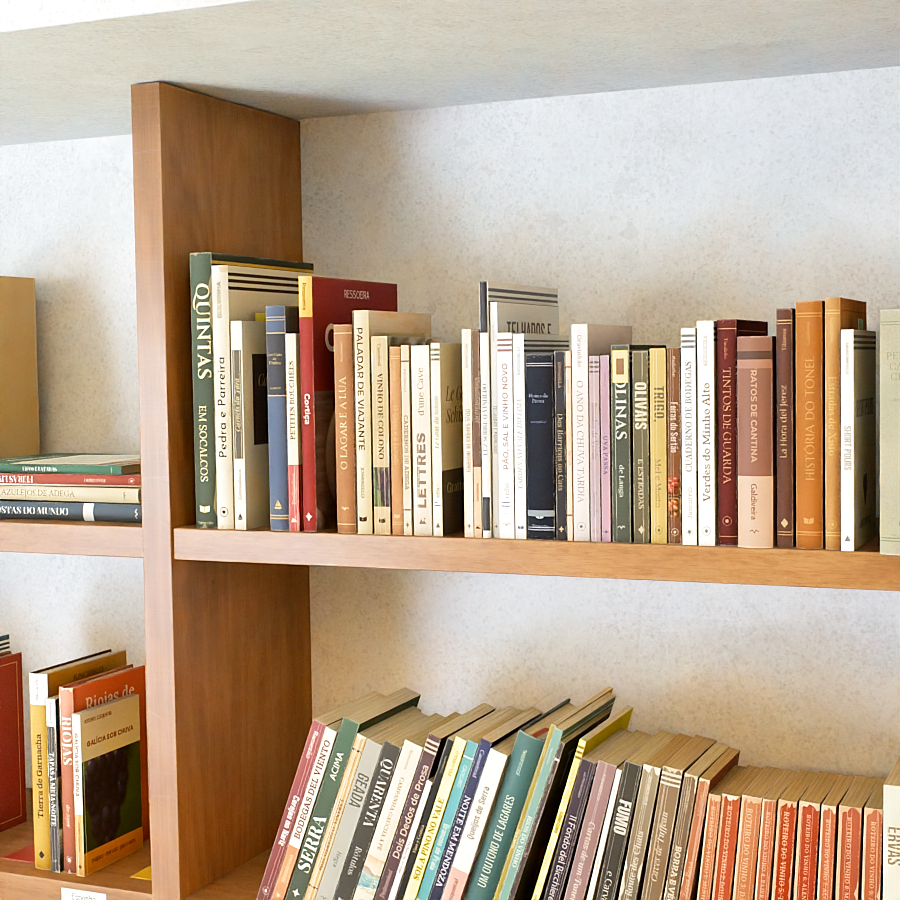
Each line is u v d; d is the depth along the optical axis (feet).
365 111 6.224
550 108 5.965
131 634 6.893
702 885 4.887
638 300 5.866
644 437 4.855
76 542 5.737
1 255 7.066
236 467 5.464
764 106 5.634
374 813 5.348
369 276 6.318
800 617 5.685
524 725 5.443
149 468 5.572
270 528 5.492
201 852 5.751
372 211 6.296
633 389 4.862
